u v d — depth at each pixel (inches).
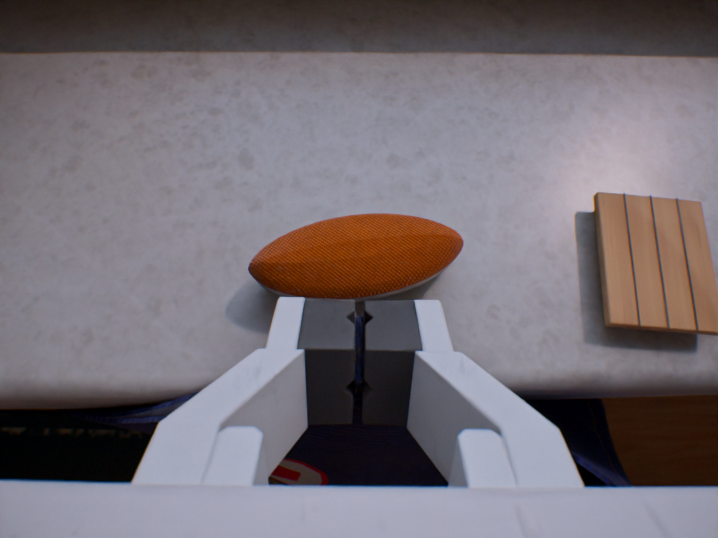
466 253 5.24
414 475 7.00
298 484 7.33
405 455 6.19
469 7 6.50
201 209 5.33
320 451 5.63
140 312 4.91
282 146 5.64
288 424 3.12
